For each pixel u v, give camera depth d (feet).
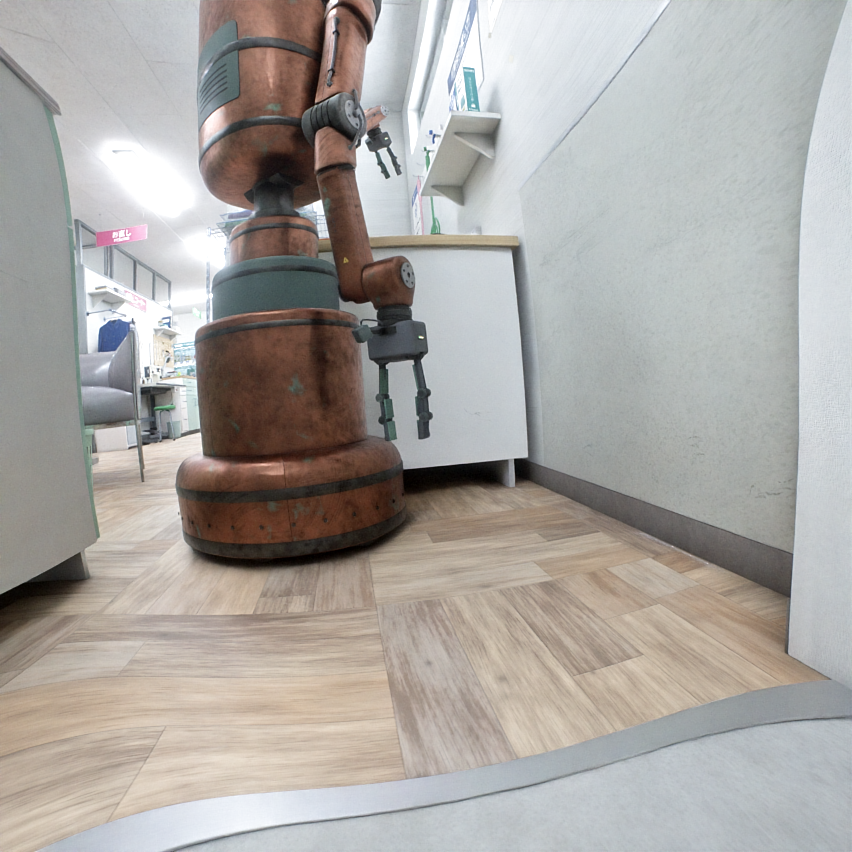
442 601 2.200
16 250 2.068
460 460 4.589
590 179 2.926
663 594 1.909
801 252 1.164
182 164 11.877
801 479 1.224
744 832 0.818
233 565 2.850
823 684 1.164
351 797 0.955
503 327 4.539
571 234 3.391
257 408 2.882
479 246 4.445
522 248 4.460
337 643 1.833
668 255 2.273
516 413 4.625
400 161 10.939
